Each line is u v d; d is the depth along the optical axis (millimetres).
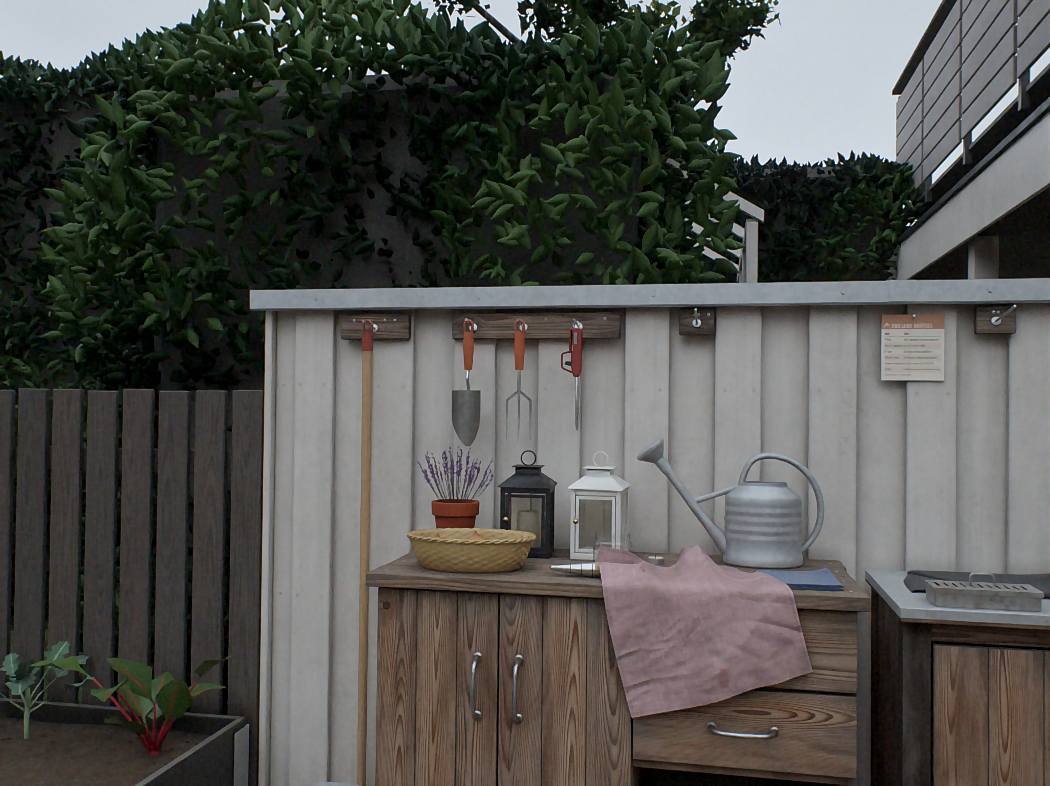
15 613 2872
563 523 2546
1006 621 1882
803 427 2448
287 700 2718
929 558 2363
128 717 2550
